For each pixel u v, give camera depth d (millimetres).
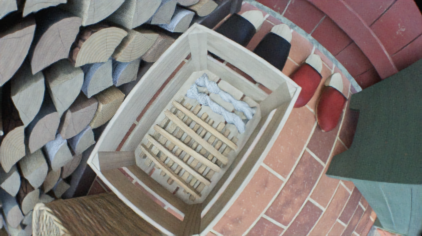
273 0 375
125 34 196
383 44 161
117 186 216
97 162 214
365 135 260
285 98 248
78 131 230
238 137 375
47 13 100
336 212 339
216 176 360
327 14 253
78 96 225
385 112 196
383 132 189
